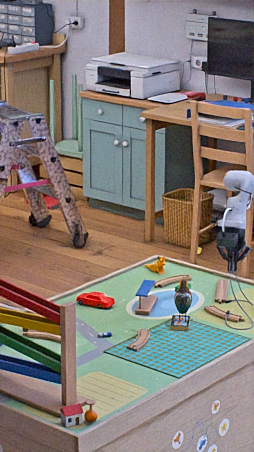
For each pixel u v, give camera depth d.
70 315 3.450
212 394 3.891
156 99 6.745
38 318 3.569
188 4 6.959
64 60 7.697
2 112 6.333
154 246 6.570
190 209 6.452
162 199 6.819
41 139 6.257
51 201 7.367
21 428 3.500
